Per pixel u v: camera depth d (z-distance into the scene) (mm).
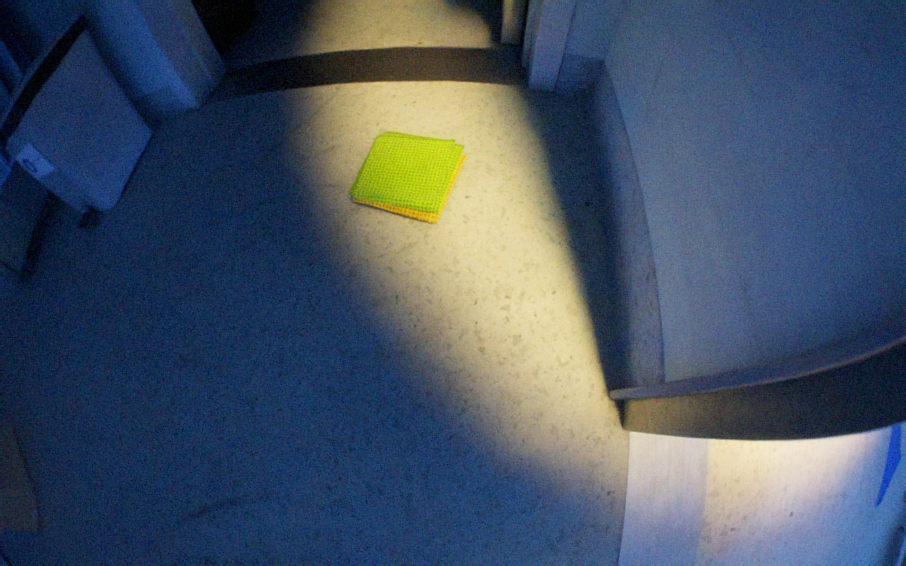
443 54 695
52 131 291
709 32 232
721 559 324
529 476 401
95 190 490
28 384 395
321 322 478
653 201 399
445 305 485
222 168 593
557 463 406
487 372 451
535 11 537
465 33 733
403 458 412
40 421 365
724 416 224
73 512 295
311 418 429
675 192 344
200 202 565
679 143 329
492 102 632
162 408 423
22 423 339
